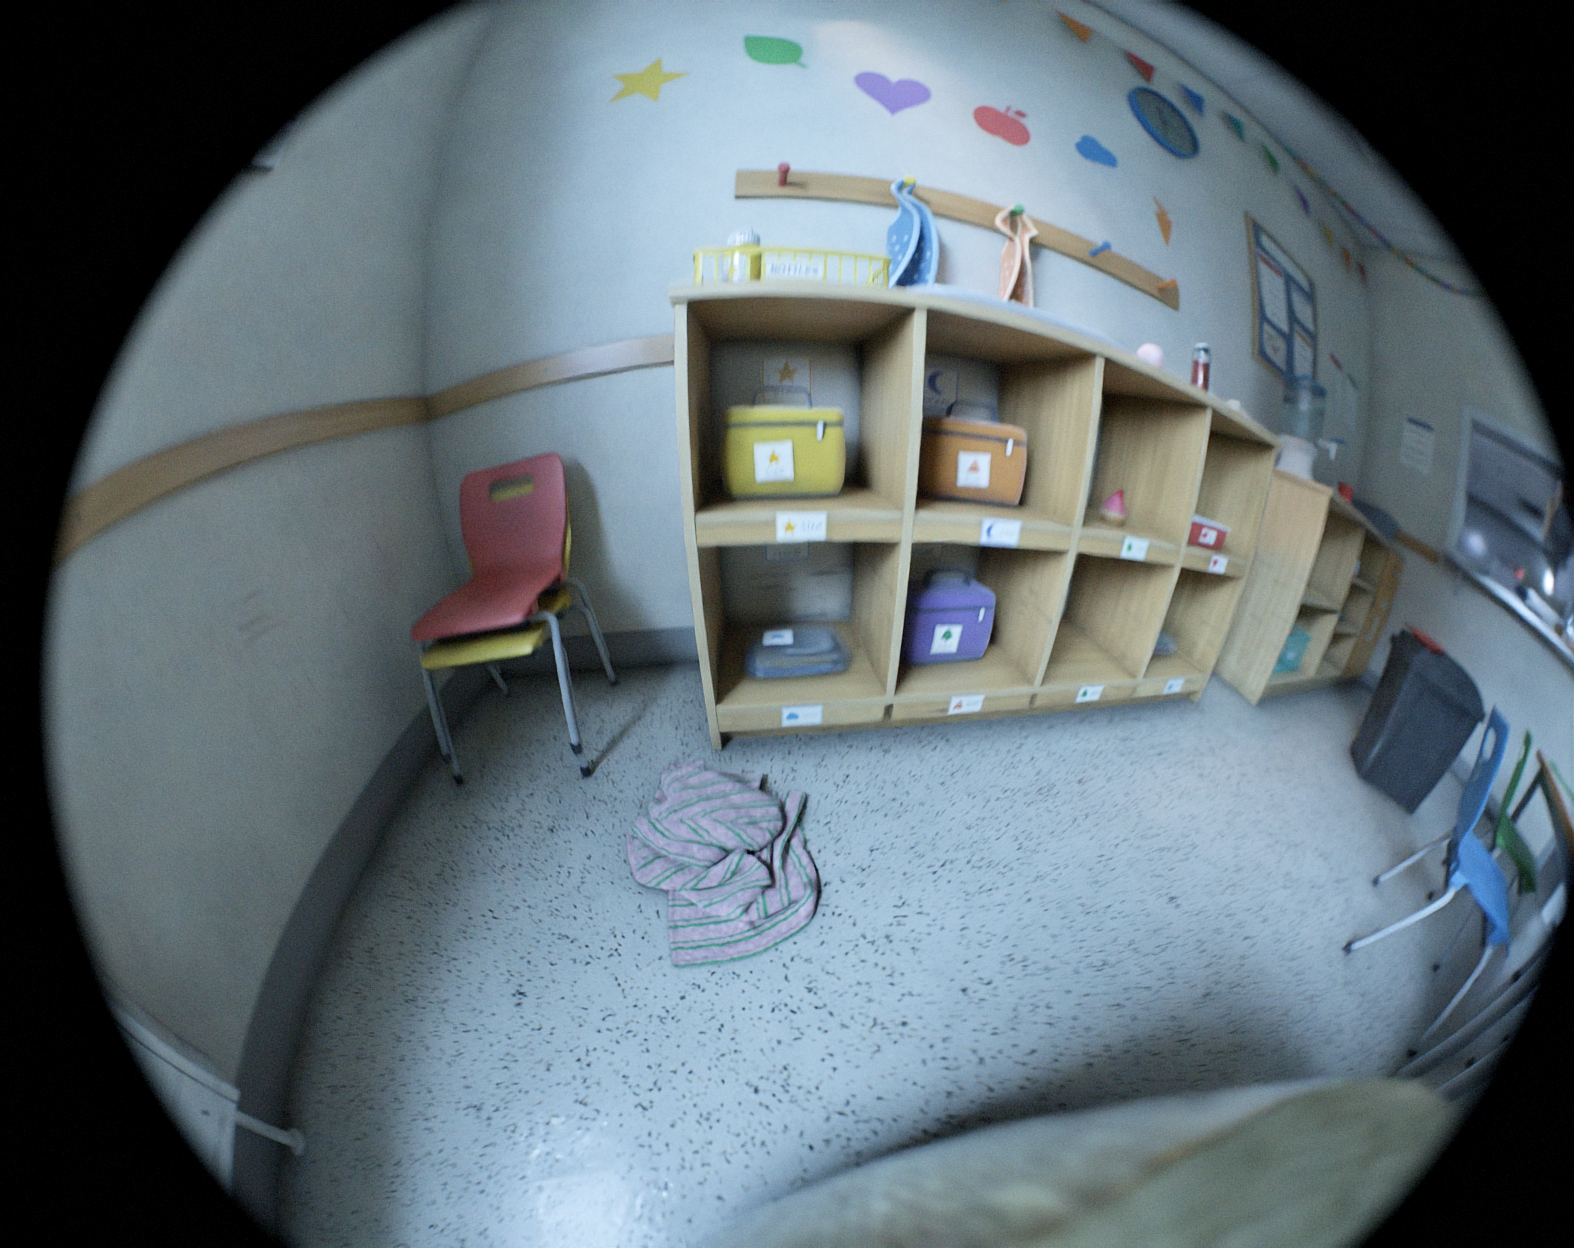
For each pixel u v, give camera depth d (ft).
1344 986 0.854
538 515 2.540
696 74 0.864
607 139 1.171
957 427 2.268
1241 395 2.657
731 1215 0.732
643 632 3.527
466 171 0.921
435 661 1.981
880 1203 0.383
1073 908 1.800
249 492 0.747
